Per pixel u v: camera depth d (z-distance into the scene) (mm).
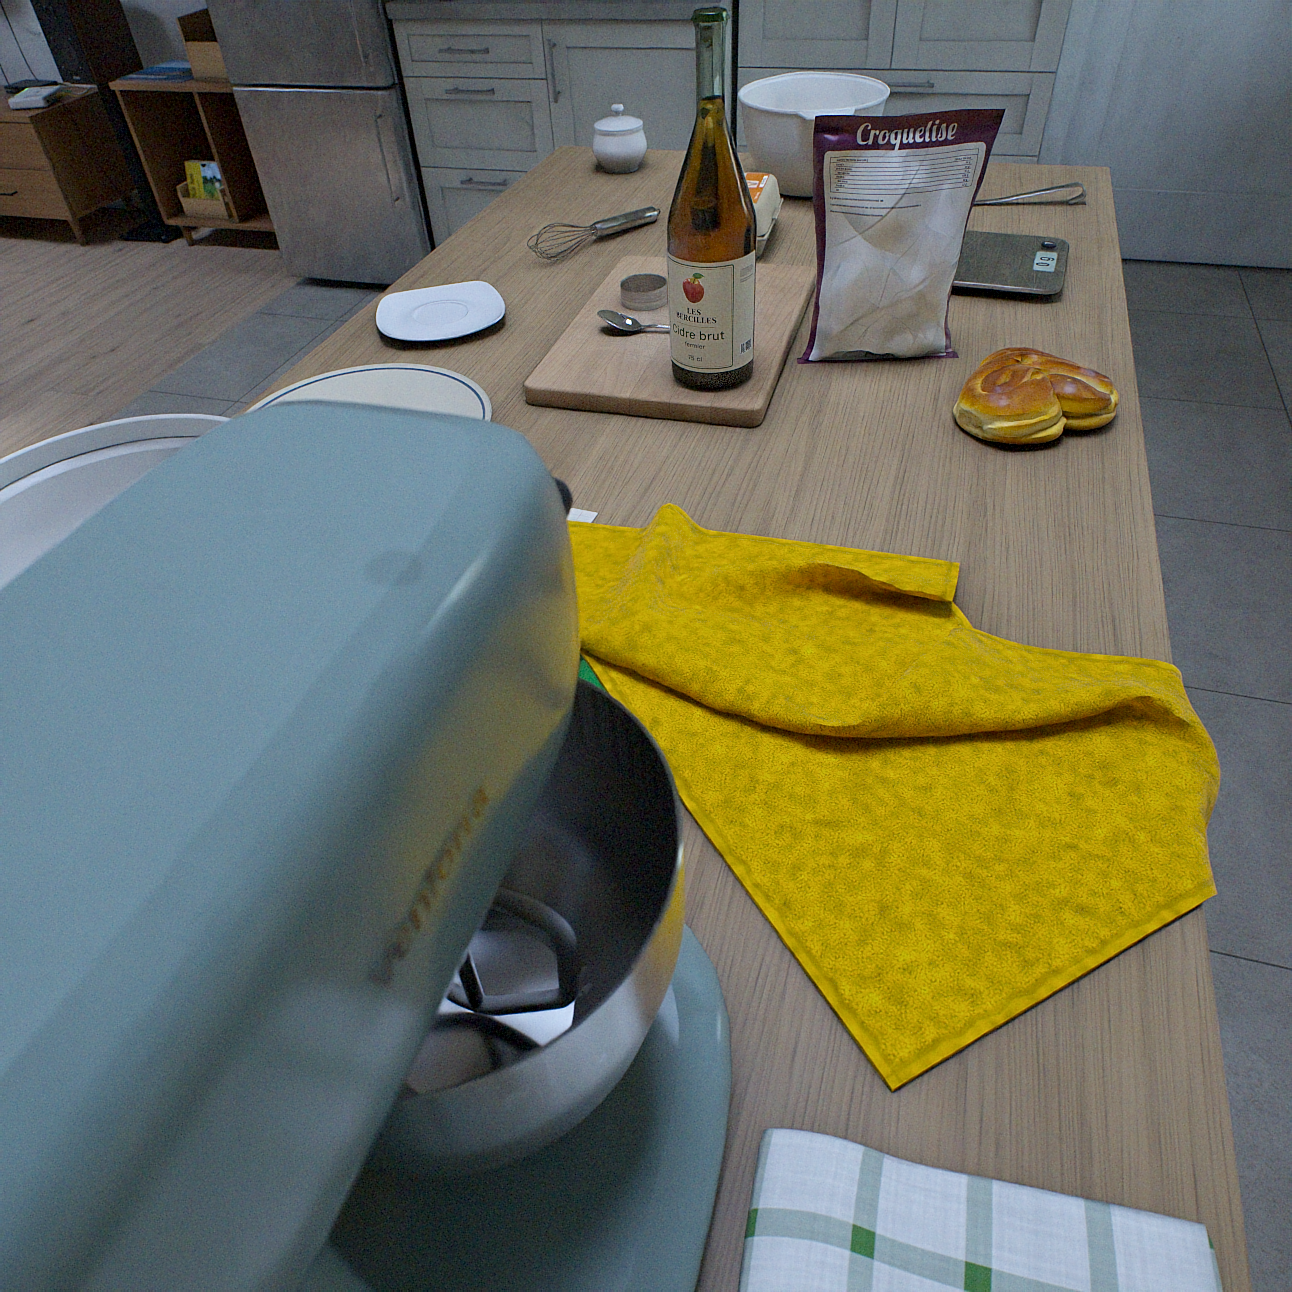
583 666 696
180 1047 157
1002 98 2719
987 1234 417
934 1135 453
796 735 631
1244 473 2418
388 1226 403
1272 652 1947
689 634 676
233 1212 175
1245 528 2252
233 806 177
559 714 309
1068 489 836
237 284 3684
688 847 580
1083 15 2910
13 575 723
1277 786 1702
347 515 243
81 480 755
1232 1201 426
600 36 2811
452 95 3053
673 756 623
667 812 399
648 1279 386
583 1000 451
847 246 948
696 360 931
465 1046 448
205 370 3147
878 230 926
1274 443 2512
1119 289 1131
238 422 282
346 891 195
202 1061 161
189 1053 158
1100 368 993
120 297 3647
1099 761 607
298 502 249
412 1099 289
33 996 149
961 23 2633
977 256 1180
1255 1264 1175
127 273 3828
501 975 474
